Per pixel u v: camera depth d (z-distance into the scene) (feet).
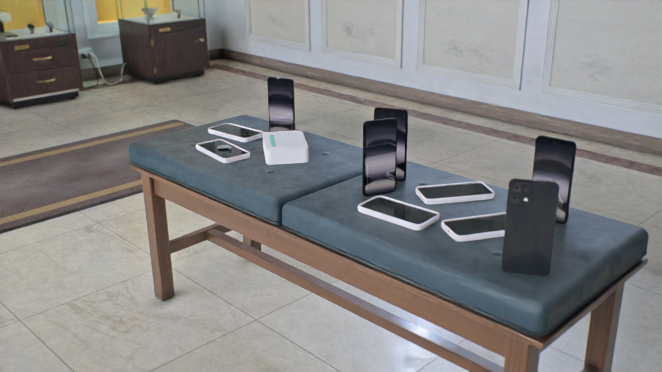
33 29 13.016
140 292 6.607
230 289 6.641
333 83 14.686
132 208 8.502
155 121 12.082
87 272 6.990
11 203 8.653
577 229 4.266
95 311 6.302
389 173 4.799
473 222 4.294
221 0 16.830
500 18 11.481
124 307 6.359
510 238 3.696
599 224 4.331
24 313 6.288
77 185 9.208
